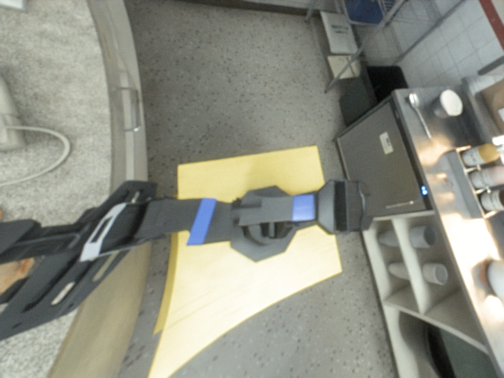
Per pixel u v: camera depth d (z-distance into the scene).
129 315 1.113
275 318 1.532
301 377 1.522
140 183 0.506
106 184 0.710
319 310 1.640
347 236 1.884
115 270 0.830
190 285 0.722
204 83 1.823
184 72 1.791
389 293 1.756
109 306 0.854
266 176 0.899
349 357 1.641
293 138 1.967
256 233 0.752
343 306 1.708
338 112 2.242
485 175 1.231
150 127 1.591
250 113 1.890
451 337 1.276
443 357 1.610
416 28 1.958
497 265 1.188
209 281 0.738
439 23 1.727
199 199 0.437
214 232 0.426
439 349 1.648
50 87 0.751
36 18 0.802
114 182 0.761
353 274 1.807
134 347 1.338
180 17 1.923
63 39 0.799
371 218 0.570
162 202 0.419
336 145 2.113
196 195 0.790
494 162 1.539
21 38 0.777
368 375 1.664
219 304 0.733
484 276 1.199
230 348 1.432
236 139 1.781
